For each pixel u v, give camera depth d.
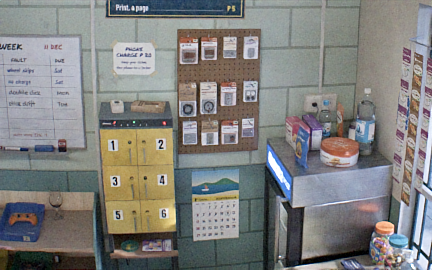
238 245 2.817
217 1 2.614
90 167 2.510
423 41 2.310
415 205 2.404
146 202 2.359
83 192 2.496
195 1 2.580
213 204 2.738
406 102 2.221
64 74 2.411
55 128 2.422
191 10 2.579
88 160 2.503
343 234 2.408
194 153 2.653
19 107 2.352
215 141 2.653
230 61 2.656
